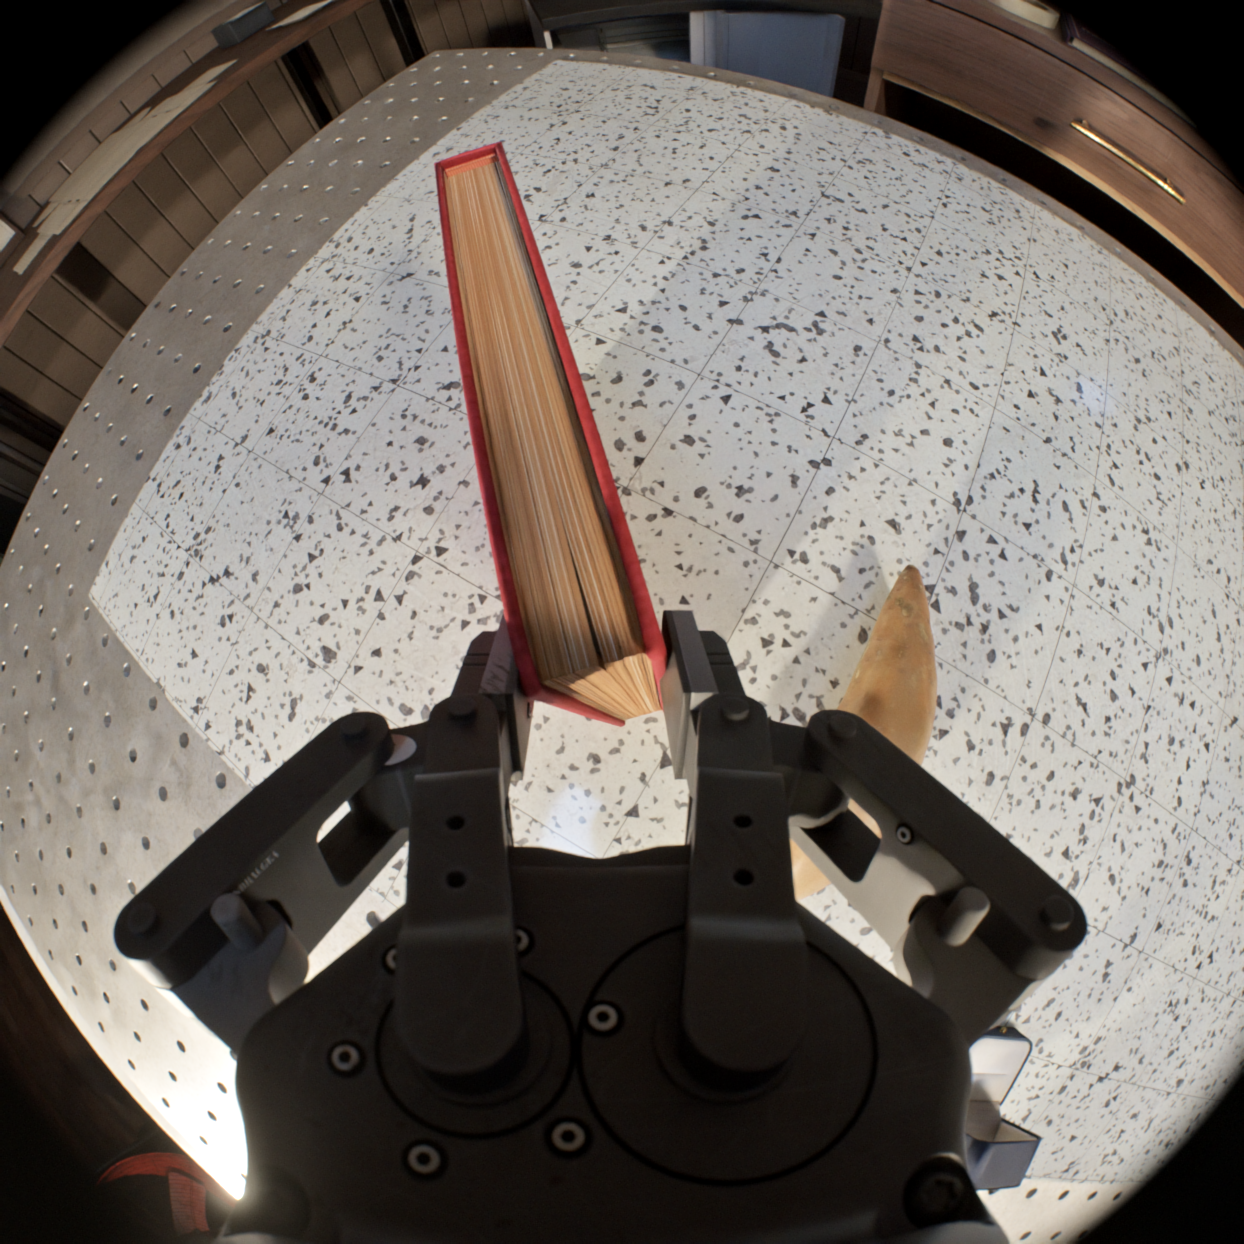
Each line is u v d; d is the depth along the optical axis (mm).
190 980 50
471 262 142
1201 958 225
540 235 395
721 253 374
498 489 125
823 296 358
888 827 76
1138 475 308
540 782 309
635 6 701
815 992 52
